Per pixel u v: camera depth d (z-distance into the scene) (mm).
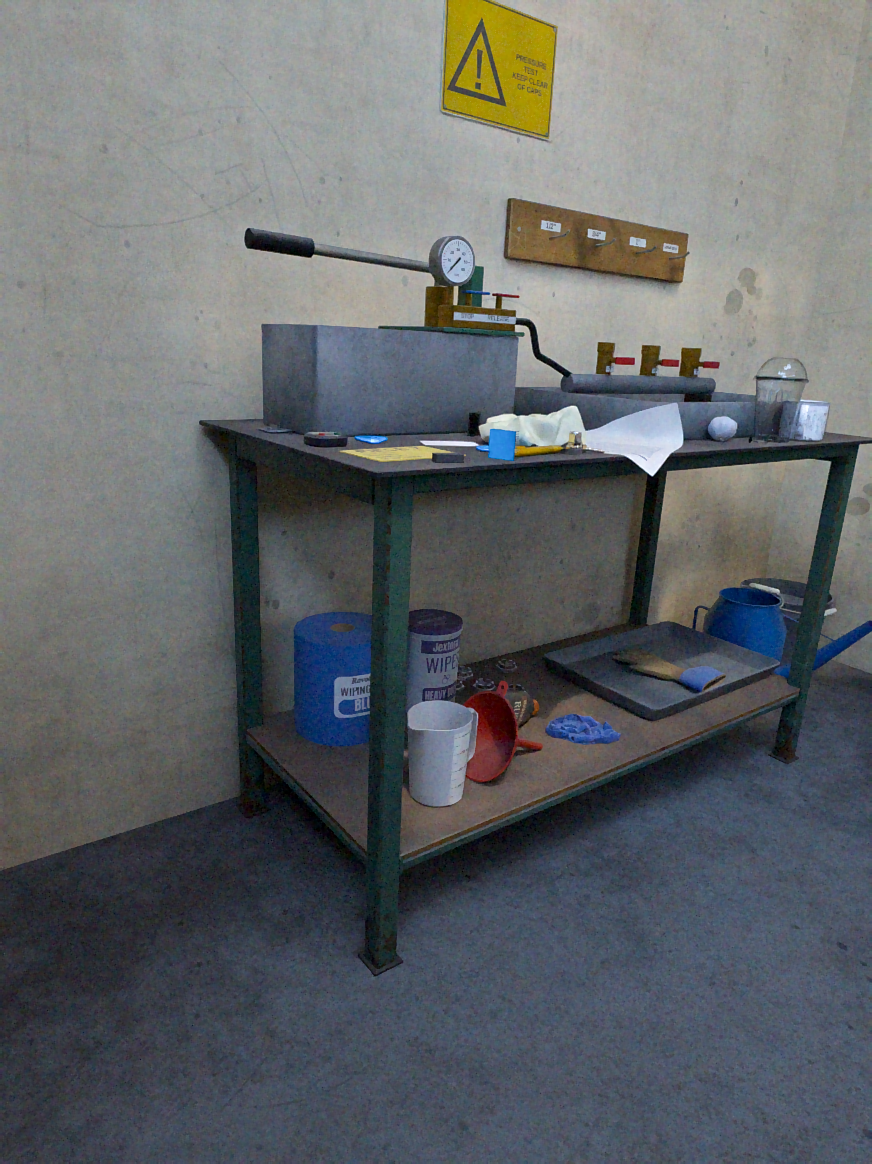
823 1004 1190
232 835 1526
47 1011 1109
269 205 1362
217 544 1476
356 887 1399
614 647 2028
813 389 2508
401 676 1077
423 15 1436
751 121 2059
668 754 1564
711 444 1405
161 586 1432
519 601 2018
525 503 1935
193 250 1307
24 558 1278
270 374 1301
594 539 2131
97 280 1232
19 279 1168
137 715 1471
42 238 1172
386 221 1505
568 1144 960
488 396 1392
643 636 2097
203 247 1315
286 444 1124
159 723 1503
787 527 2649
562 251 1765
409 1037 1100
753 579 2565
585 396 1507
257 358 1424
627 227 1866
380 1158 932
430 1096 1014
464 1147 950
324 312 1479
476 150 1582
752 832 1619
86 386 1265
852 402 2415
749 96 2028
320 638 1451
